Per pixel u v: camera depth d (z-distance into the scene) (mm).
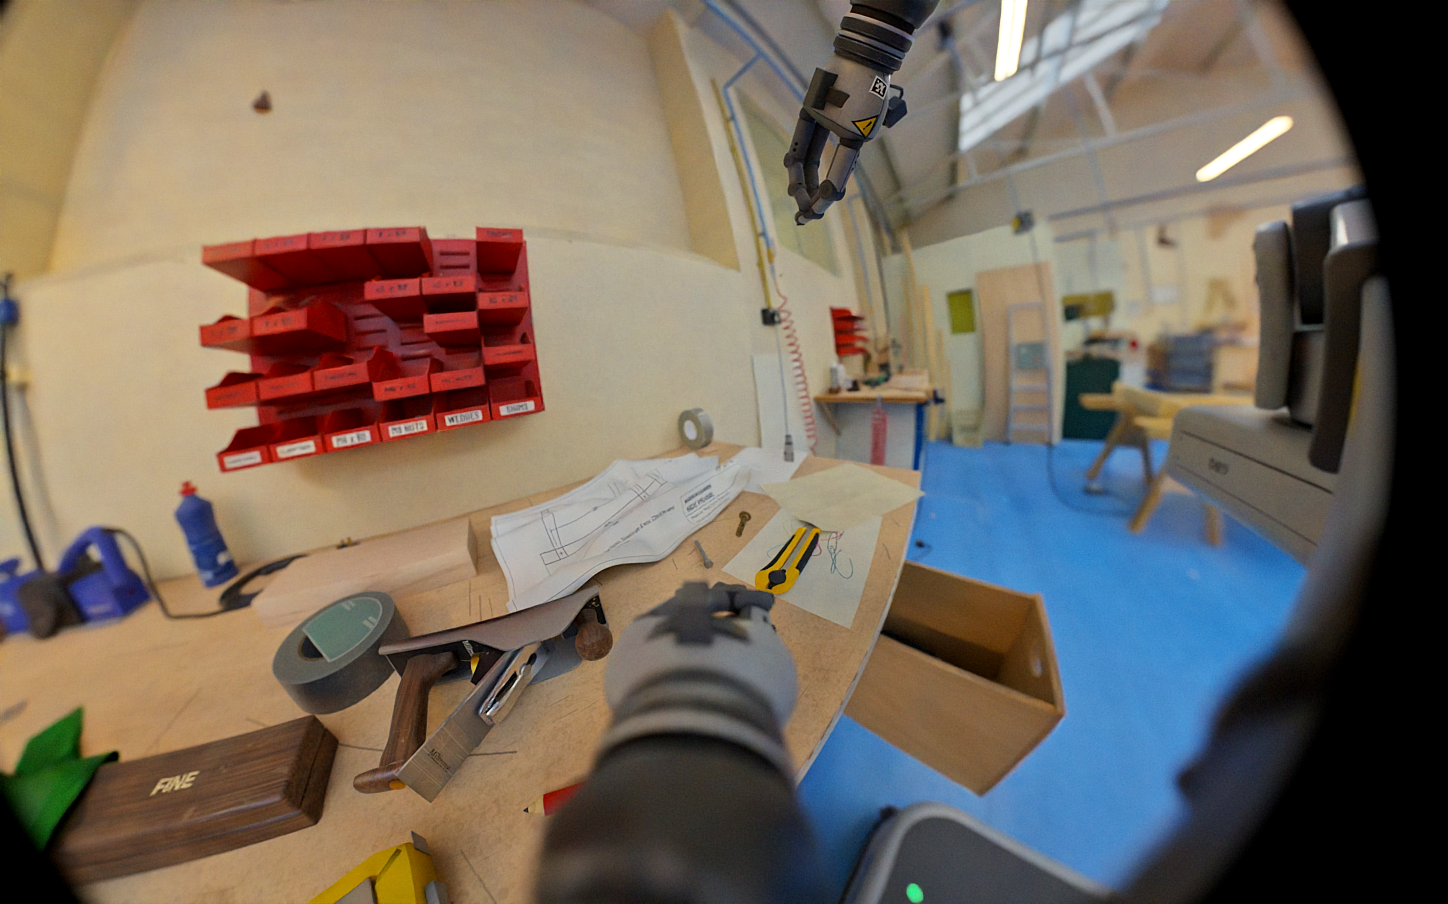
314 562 258
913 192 3434
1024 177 2183
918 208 3939
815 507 426
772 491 523
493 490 631
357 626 177
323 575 235
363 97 492
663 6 1041
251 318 223
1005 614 225
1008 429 1600
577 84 988
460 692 164
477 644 195
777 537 373
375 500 465
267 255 228
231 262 193
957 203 3419
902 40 76
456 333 461
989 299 1695
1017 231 839
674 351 969
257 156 331
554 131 951
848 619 201
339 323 388
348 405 428
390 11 429
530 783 98
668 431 956
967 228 3419
